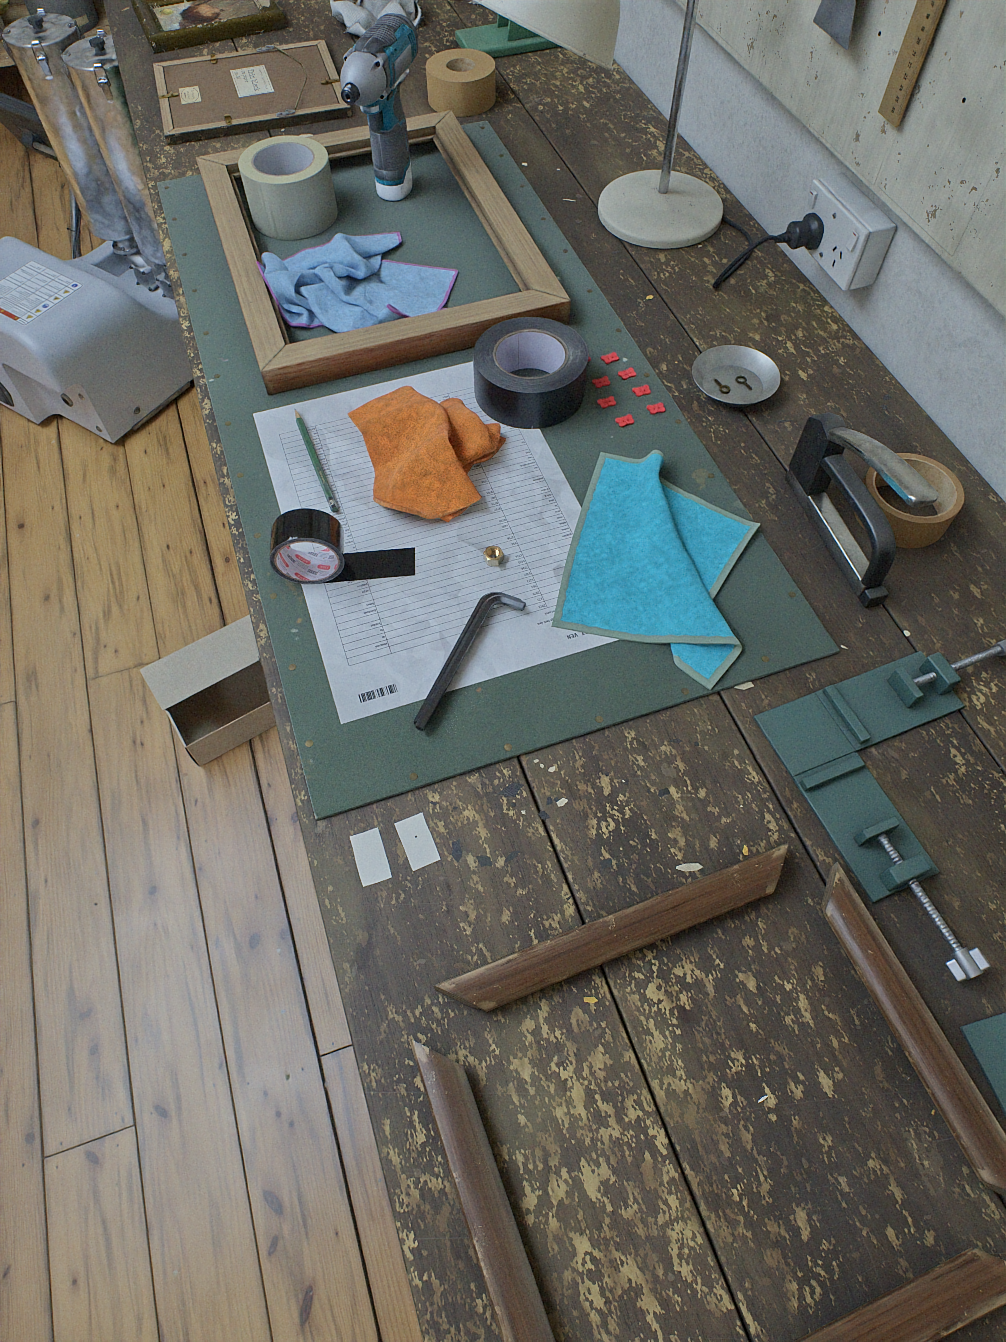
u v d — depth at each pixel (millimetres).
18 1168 1356
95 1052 1445
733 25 1063
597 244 1127
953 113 796
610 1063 610
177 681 1565
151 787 1698
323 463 915
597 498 883
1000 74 740
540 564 841
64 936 1547
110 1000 1489
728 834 699
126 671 1841
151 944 1538
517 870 684
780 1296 539
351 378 987
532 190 1187
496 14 1481
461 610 813
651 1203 565
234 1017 1472
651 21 1301
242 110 1289
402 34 1039
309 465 914
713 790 719
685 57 996
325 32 1451
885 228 943
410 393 938
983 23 741
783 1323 532
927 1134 585
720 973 642
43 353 1897
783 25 978
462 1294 541
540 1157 580
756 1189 569
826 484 858
